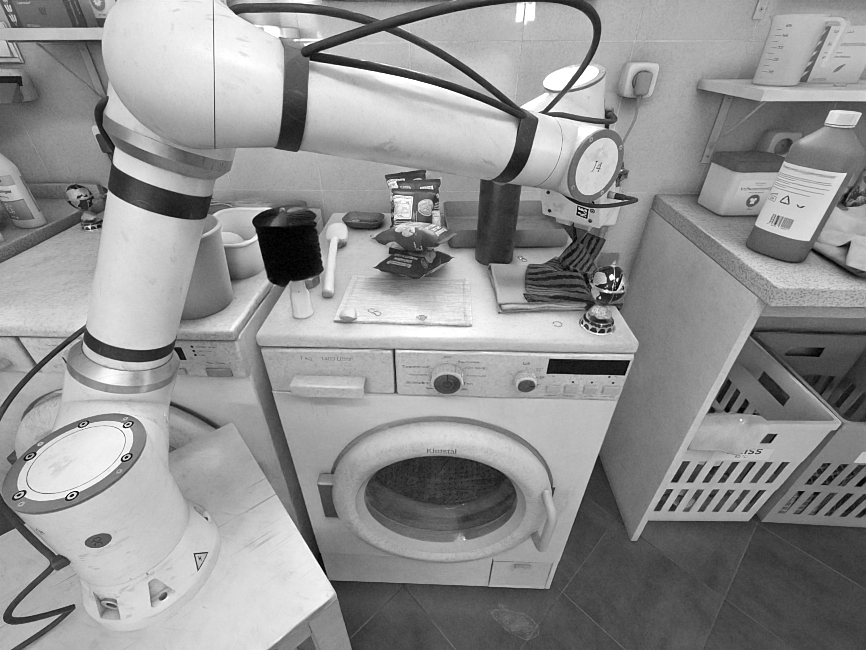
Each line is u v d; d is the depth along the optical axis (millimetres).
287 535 559
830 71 861
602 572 1159
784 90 772
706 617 1068
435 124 364
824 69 860
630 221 1170
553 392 688
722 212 978
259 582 511
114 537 409
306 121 318
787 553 1200
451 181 1125
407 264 748
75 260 882
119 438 429
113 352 468
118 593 447
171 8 279
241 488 617
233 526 569
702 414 924
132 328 462
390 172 1117
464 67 365
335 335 649
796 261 777
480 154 401
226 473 639
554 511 763
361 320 675
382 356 663
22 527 421
